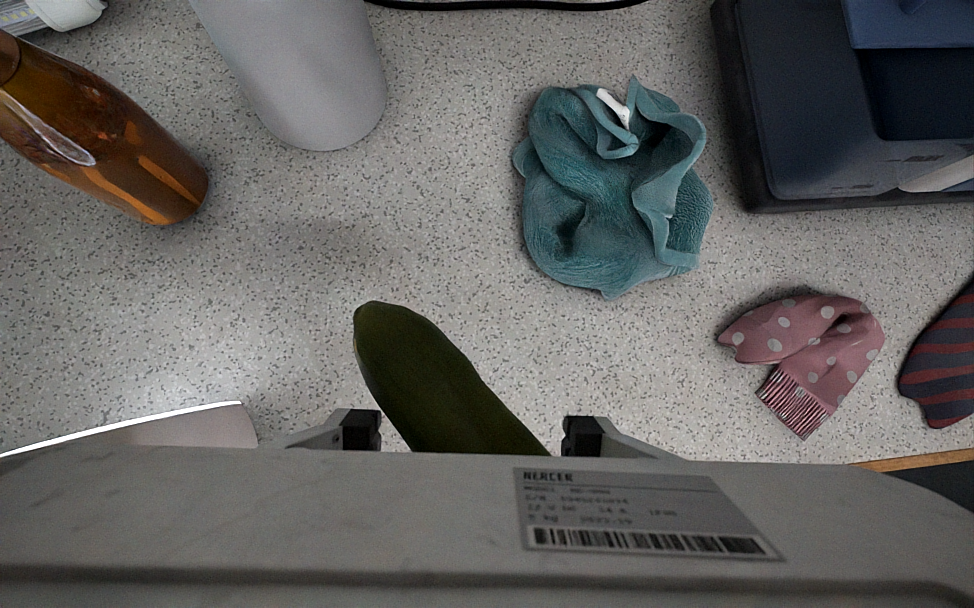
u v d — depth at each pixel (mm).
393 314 146
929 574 66
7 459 83
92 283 353
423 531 70
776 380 390
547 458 97
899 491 89
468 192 396
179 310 356
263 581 61
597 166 353
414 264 382
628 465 95
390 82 405
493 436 128
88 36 383
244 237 370
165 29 391
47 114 235
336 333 366
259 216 374
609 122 358
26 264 350
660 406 385
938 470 1345
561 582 63
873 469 396
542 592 62
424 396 132
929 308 426
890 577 65
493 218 395
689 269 390
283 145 386
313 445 120
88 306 350
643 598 62
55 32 380
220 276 364
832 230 428
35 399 336
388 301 374
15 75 217
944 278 433
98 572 60
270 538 67
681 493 84
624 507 79
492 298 384
